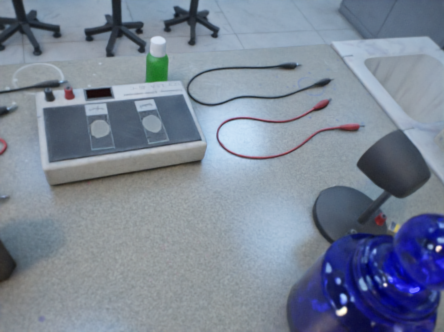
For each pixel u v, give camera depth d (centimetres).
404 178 36.7
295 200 49.1
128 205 44.2
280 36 233.5
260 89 62.2
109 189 45.1
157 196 45.7
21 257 38.2
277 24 241.7
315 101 62.8
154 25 215.9
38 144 47.2
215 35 218.4
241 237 44.3
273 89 62.8
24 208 41.6
